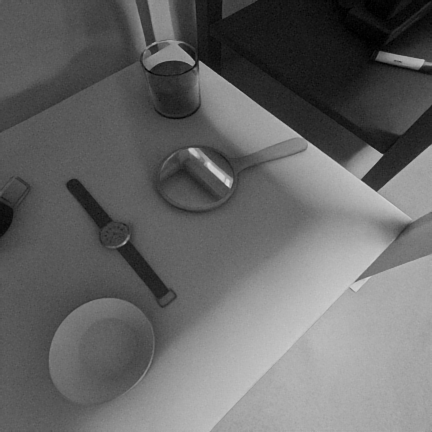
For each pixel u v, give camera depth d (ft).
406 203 2.195
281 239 1.300
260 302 1.187
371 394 1.681
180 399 1.043
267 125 1.567
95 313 1.113
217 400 1.044
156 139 1.515
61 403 1.035
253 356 1.105
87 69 1.973
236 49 1.968
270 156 1.443
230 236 1.301
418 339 1.806
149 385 1.059
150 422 1.014
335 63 1.873
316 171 1.452
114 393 0.986
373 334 1.811
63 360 1.038
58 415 1.023
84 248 1.266
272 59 1.875
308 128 2.474
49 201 1.356
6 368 1.078
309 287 1.216
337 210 1.365
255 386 1.683
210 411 1.030
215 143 1.512
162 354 1.102
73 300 1.176
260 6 2.105
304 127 2.477
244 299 1.190
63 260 1.242
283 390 1.677
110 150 1.480
